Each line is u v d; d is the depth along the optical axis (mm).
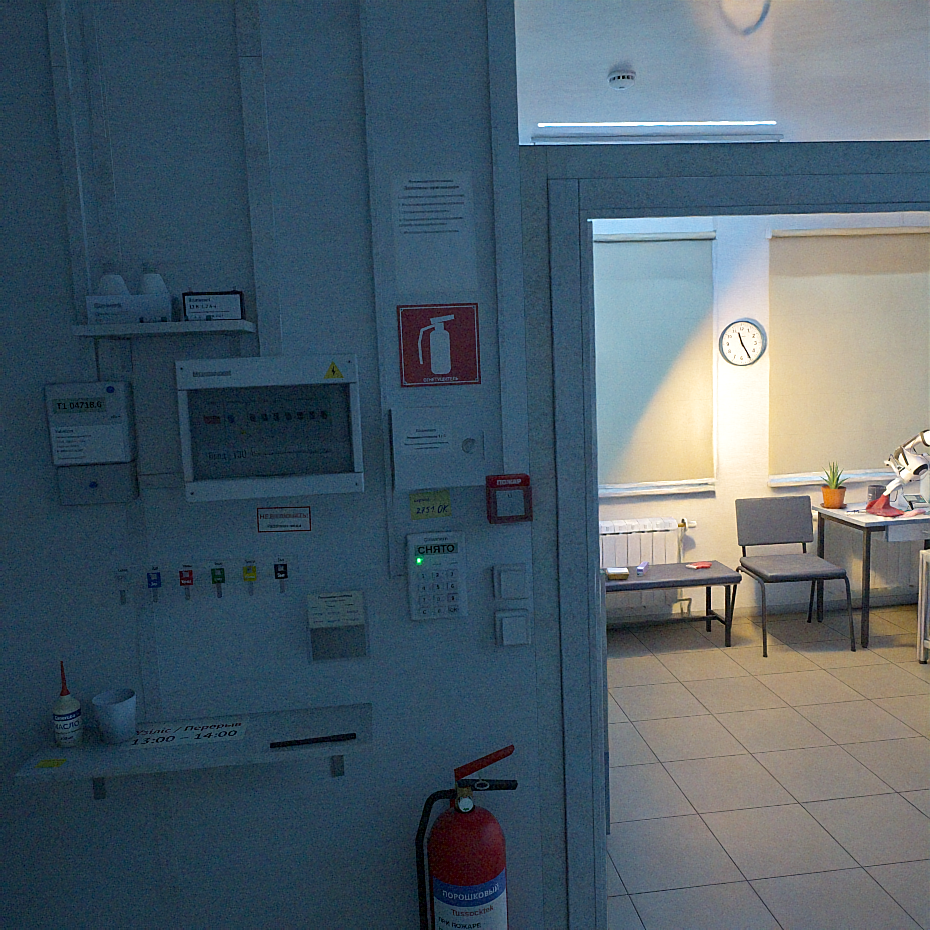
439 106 1434
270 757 1365
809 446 5172
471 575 1543
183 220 1407
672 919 2483
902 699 3951
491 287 1483
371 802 1574
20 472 1425
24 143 1363
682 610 5182
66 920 1532
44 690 1475
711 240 4945
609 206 1483
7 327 1394
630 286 4919
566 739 1599
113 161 1383
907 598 5394
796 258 5021
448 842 1447
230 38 1381
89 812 1512
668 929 2440
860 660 4462
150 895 1545
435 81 1428
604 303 4913
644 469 5062
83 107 1367
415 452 1423
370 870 1591
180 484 1444
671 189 1493
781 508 4949
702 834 2914
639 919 2489
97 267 1400
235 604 1497
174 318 1374
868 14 2555
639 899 2580
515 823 1615
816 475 5193
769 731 3678
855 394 5168
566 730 1596
